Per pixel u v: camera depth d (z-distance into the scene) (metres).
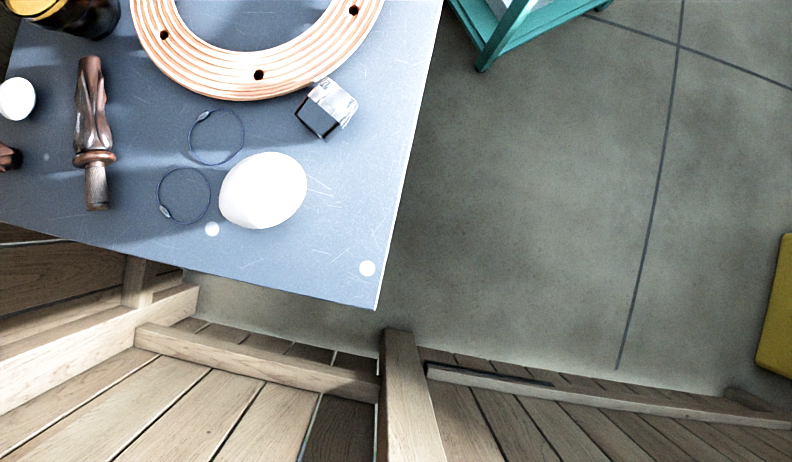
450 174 1.514
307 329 1.519
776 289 1.531
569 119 1.518
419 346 1.472
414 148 1.508
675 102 1.525
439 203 1.516
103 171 0.486
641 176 1.531
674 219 1.539
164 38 0.499
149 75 0.506
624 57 1.515
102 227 0.511
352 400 1.109
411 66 0.514
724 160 1.538
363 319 1.522
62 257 0.821
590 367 1.549
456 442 0.831
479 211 1.520
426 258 1.521
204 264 0.516
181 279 1.459
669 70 1.521
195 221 0.512
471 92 1.506
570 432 0.976
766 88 1.533
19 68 0.500
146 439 0.717
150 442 0.712
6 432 0.601
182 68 0.488
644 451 0.937
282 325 1.516
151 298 1.149
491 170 1.517
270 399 1.007
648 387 1.489
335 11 0.489
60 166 0.507
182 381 0.979
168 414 0.821
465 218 1.520
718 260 1.549
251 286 1.509
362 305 0.522
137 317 1.091
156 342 1.089
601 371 1.550
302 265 0.519
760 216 1.549
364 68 0.513
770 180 1.545
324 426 0.938
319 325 1.519
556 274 1.534
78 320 0.901
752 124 1.536
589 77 1.515
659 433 1.051
